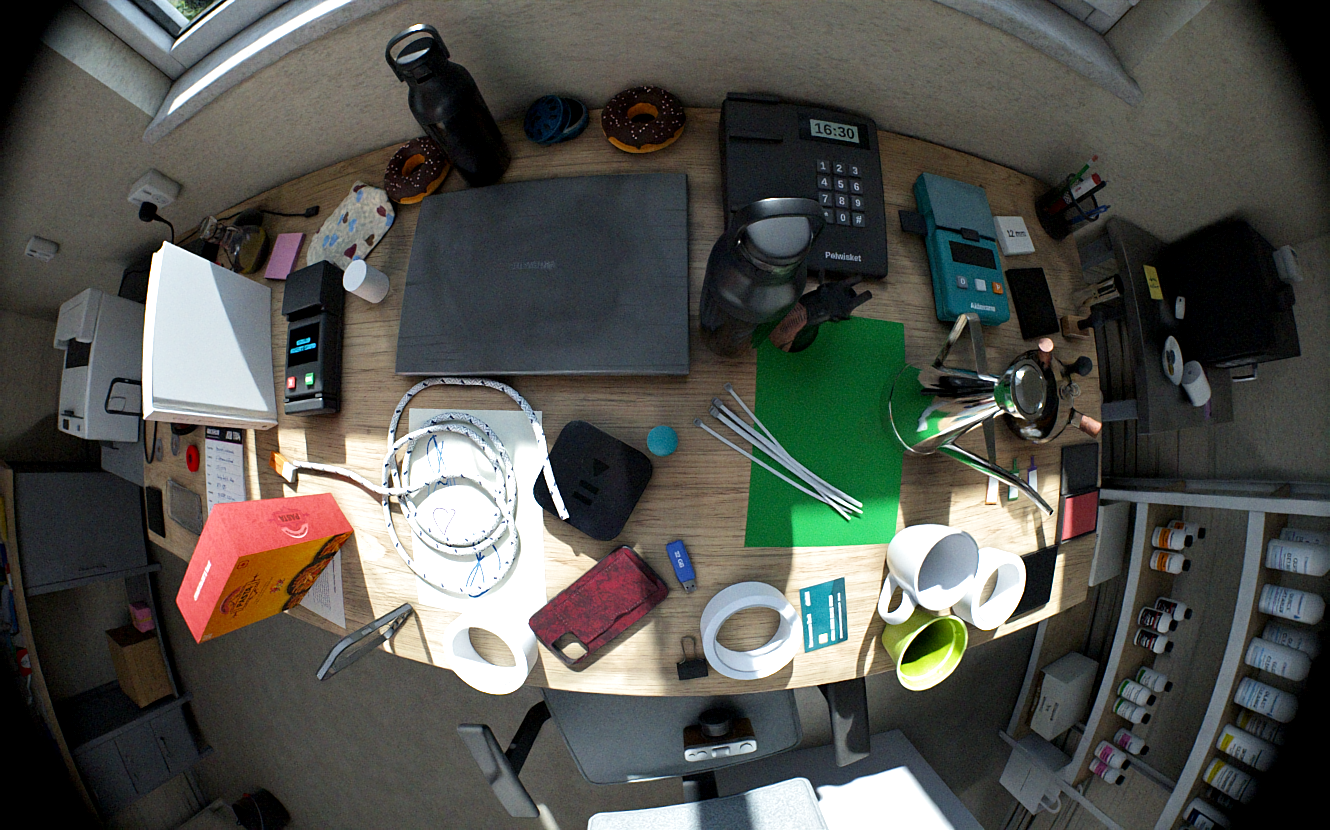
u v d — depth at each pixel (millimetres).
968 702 1089
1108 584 979
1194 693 409
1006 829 902
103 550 770
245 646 1115
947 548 413
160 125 243
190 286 319
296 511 380
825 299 405
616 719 690
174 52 206
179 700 938
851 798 785
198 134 325
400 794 1052
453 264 474
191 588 247
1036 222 504
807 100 506
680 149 512
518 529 466
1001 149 498
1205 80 151
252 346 447
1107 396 1128
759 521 465
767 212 228
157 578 1133
